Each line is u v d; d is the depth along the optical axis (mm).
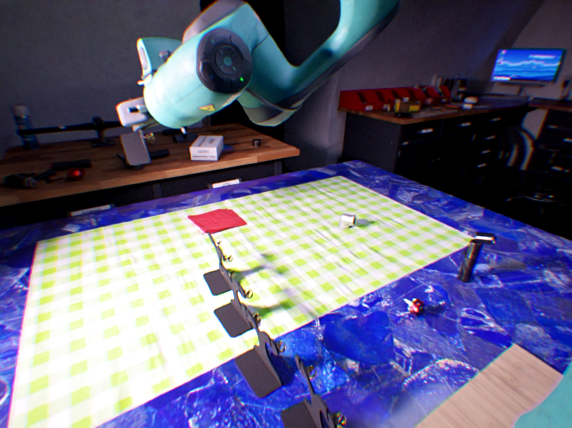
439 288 733
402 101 2680
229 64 364
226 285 724
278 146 1557
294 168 3506
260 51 427
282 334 606
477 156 3044
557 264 824
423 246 891
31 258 813
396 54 2814
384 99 2791
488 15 3081
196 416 468
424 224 1006
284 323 630
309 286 731
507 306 683
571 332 621
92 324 620
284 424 456
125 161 1286
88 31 1625
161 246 871
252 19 418
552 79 3355
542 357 569
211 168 1311
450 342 595
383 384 518
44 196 1035
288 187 1265
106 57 1729
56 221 989
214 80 359
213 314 648
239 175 1432
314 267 796
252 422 461
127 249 855
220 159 1356
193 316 643
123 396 492
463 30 3050
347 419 467
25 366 536
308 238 920
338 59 405
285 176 1379
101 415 466
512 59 3478
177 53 374
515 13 3259
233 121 5139
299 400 492
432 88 3021
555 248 893
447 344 591
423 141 2486
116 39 1705
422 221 1024
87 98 1784
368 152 2589
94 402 483
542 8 3401
